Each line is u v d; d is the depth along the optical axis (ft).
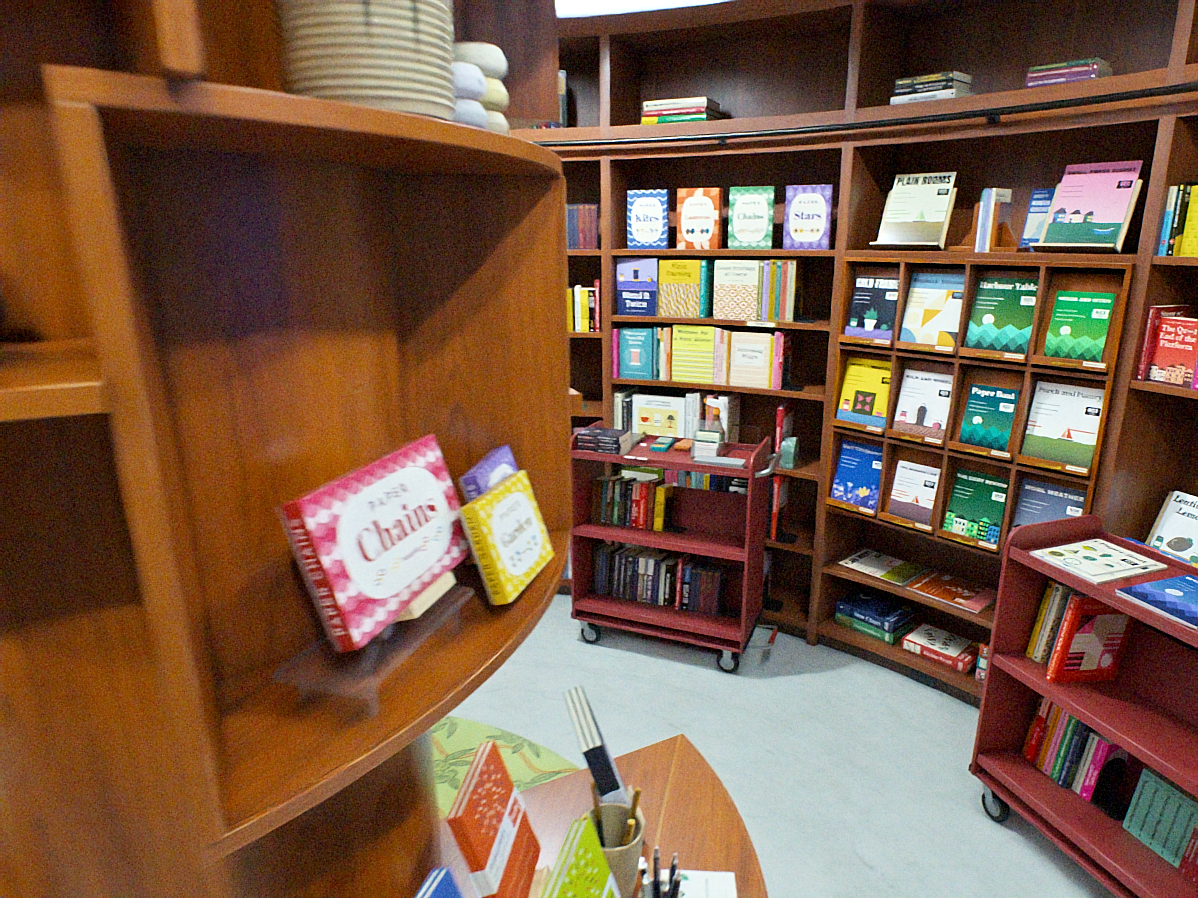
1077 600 6.947
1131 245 8.366
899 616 10.794
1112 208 7.899
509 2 3.753
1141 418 7.840
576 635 11.745
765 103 10.833
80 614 2.550
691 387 11.383
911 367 9.557
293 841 3.105
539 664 10.960
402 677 2.802
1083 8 8.274
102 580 2.538
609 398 11.846
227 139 2.139
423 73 2.228
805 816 8.041
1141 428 7.879
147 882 2.870
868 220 9.998
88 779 2.718
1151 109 7.115
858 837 7.748
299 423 2.806
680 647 11.376
